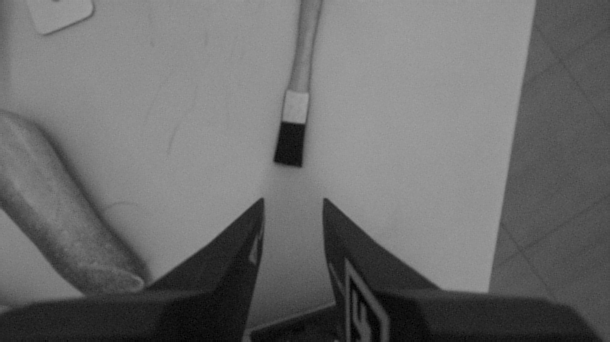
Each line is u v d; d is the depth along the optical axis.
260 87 0.239
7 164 0.208
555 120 1.038
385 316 0.064
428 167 0.231
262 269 0.242
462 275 0.231
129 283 0.220
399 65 0.231
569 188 1.039
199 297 0.063
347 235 0.096
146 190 0.247
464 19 0.228
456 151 0.230
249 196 0.241
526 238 1.052
